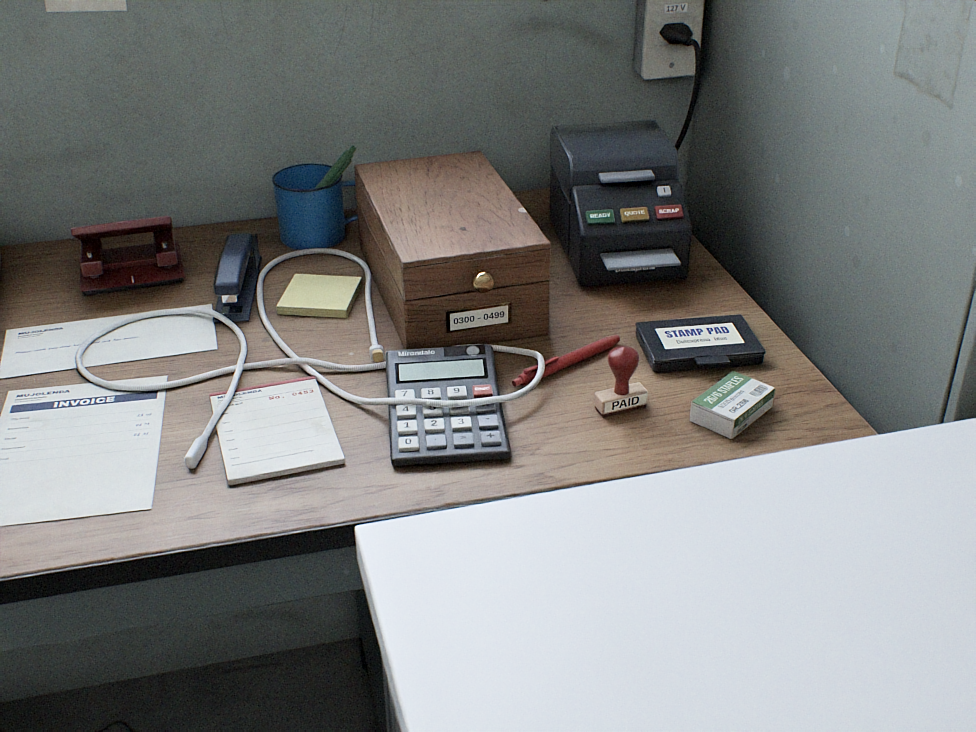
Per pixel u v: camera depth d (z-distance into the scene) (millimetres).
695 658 697
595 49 1455
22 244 1391
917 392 1097
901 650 701
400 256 1117
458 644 709
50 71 1315
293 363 1138
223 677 1799
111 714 1739
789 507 818
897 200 1086
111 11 1297
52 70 1315
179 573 926
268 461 1003
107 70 1329
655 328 1170
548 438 1038
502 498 968
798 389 1102
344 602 1824
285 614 1808
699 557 774
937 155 1016
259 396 1090
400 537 795
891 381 1138
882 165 1103
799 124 1250
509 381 1119
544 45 1437
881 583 751
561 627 720
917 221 1059
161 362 1156
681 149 1556
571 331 1200
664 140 1316
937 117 1009
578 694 674
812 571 761
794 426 1049
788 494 831
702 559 772
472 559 775
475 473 995
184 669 1814
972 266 989
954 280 1016
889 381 1142
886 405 1153
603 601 739
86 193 1395
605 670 689
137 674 1799
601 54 1461
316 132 1424
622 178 1268
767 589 747
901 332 1109
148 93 1353
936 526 799
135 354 1168
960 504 819
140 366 1150
